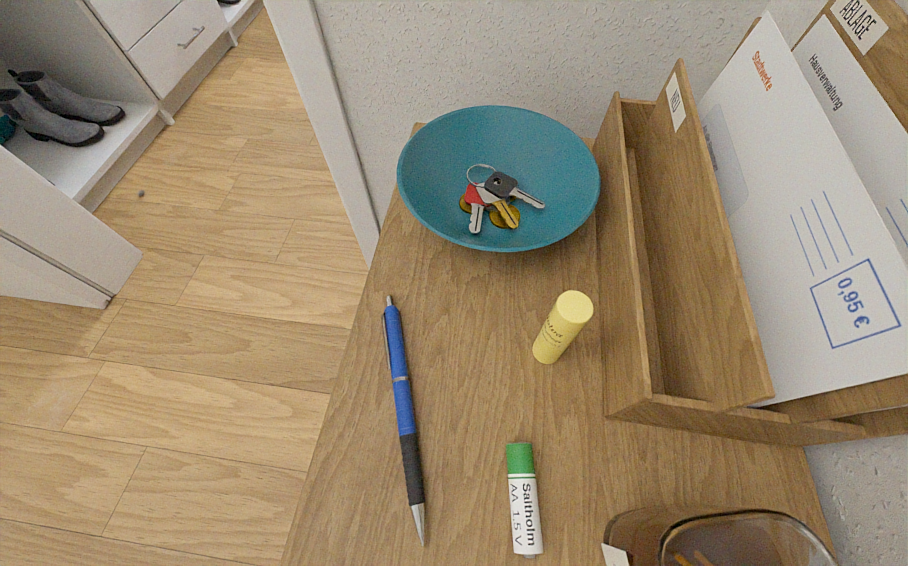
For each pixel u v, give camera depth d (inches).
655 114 11.07
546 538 7.27
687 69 13.84
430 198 10.75
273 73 69.36
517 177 11.89
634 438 8.20
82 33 49.62
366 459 7.98
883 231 5.38
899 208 6.32
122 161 55.37
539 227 10.53
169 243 49.44
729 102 9.38
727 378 6.39
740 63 9.23
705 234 7.64
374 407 8.53
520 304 9.88
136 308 44.55
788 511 7.51
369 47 14.79
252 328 43.25
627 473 7.85
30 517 33.80
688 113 9.06
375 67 15.48
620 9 12.49
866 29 7.48
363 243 26.77
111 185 54.20
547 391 8.72
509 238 10.59
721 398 6.48
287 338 42.63
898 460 6.80
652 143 10.99
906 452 6.69
